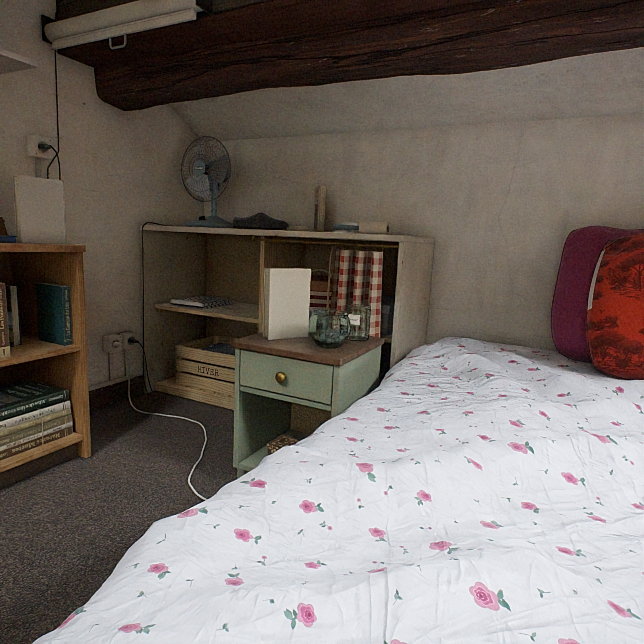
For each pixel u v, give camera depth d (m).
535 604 0.476
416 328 1.856
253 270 2.382
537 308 1.817
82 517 1.260
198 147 2.113
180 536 0.580
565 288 1.613
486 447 0.760
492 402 1.012
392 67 1.382
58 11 1.672
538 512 0.676
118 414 1.978
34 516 1.255
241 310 2.167
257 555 0.562
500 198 1.824
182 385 2.248
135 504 1.332
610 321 1.371
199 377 2.194
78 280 1.478
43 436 1.483
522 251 1.814
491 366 1.400
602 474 0.753
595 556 0.594
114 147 1.958
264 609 0.456
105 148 1.921
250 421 1.457
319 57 1.418
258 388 1.347
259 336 1.429
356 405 1.114
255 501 0.650
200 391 2.197
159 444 1.716
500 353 1.565
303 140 2.173
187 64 1.628
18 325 1.472
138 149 2.067
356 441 0.891
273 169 2.267
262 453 1.496
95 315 1.975
